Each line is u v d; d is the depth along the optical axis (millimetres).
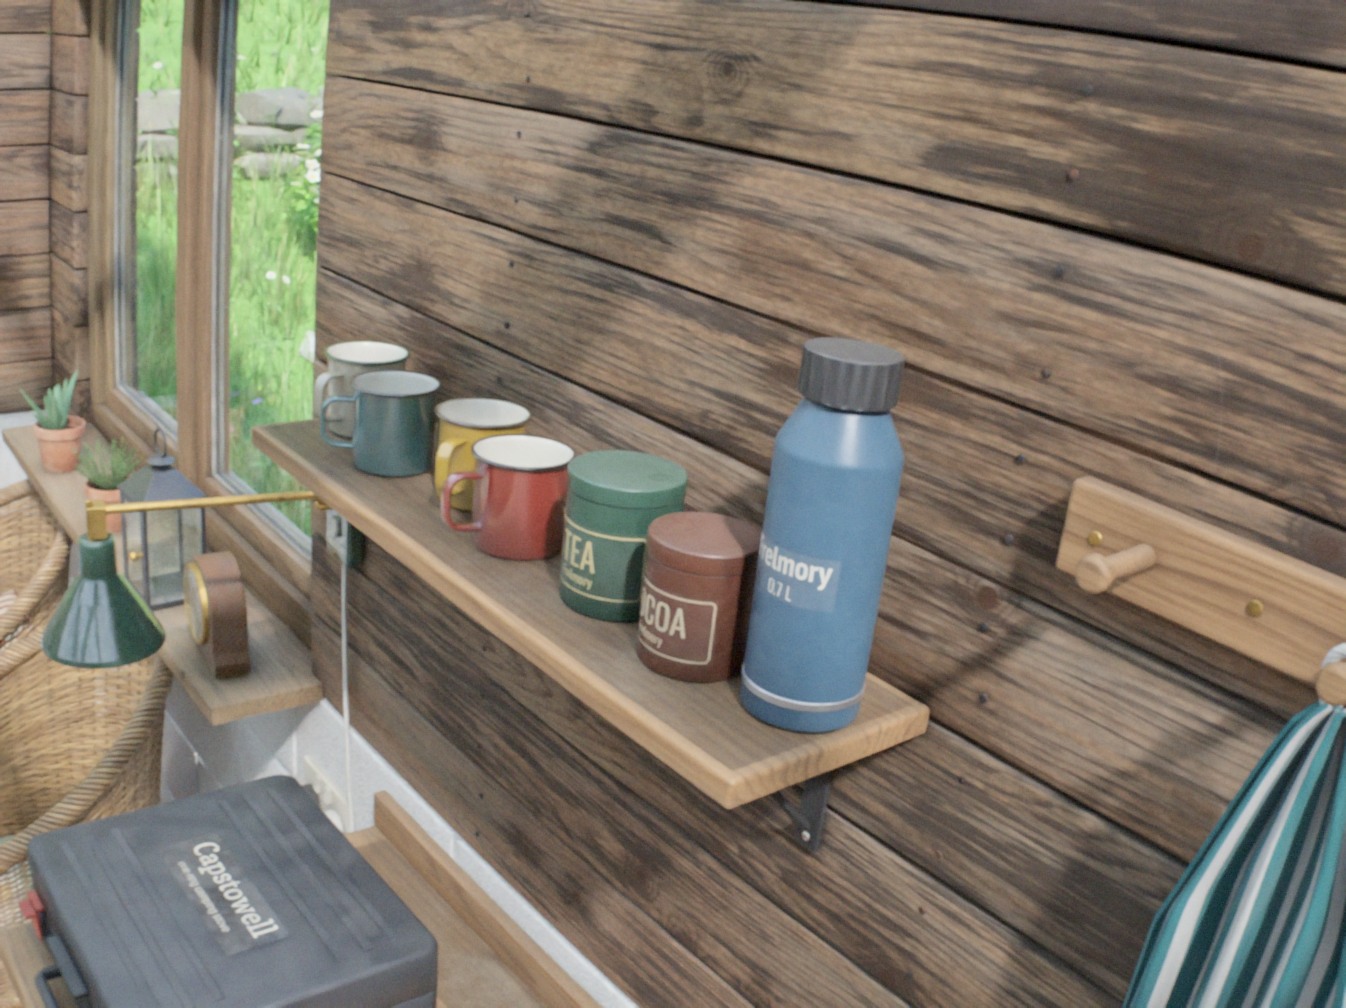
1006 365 822
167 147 4155
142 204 4110
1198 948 716
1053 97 763
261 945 1231
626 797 1226
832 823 1008
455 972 1402
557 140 1161
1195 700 747
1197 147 694
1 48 2448
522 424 1149
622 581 971
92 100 2399
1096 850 815
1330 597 650
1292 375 672
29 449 2469
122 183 2432
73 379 2406
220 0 1898
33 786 2293
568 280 1180
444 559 1059
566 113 1149
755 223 981
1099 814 821
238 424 3642
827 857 1018
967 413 854
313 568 1725
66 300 2597
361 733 1683
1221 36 671
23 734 2258
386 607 1566
